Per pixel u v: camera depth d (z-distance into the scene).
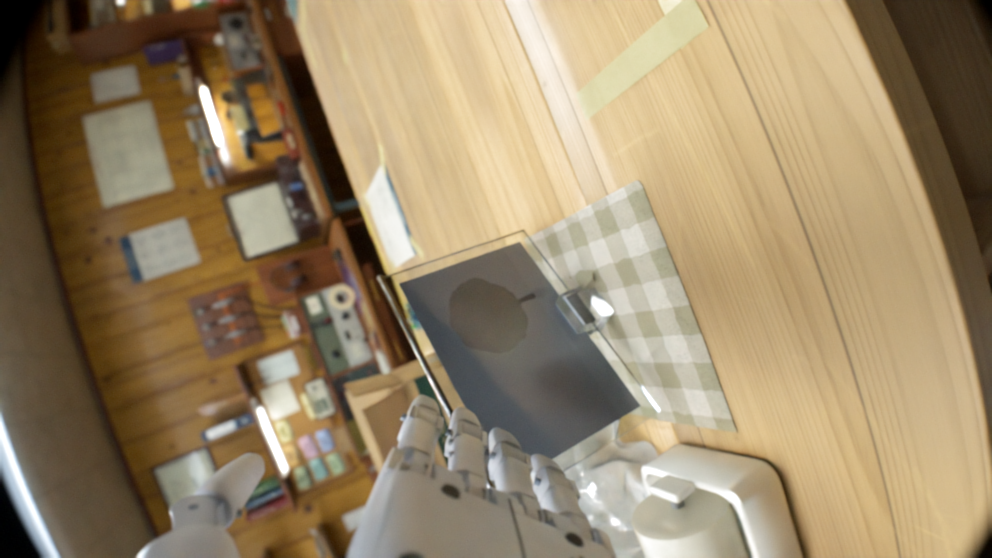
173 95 2.828
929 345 0.162
